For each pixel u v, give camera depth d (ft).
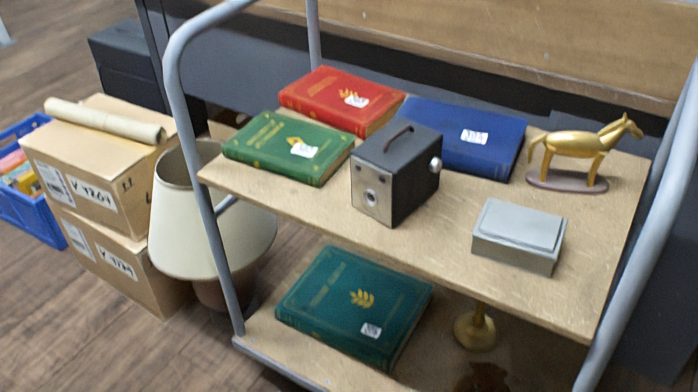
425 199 2.844
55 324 5.019
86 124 4.532
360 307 4.175
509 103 3.733
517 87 3.632
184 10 5.019
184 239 3.906
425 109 3.287
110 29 6.672
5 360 4.746
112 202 4.253
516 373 3.869
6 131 6.245
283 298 4.268
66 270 5.521
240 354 4.710
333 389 3.831
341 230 2.724
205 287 4.490
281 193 2.955
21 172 5.943
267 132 3.247
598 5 2.942
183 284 5.014
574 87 3.263
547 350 3.998
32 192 5.935
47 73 8.755
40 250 5.749
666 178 1.795
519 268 2.484
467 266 2.516
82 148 4.379
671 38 2.838
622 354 4.405
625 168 3.004
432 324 4.209
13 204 5.675
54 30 10.030
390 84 4.202
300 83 3.625
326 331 4.024
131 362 4.688
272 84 4.937
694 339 3.936
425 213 2.794
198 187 3.215
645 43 2.921
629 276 1.951
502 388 3.470
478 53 3.496
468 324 4.105
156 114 4.728
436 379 3.859
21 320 5.067
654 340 4.143
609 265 2.487
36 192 5.815
